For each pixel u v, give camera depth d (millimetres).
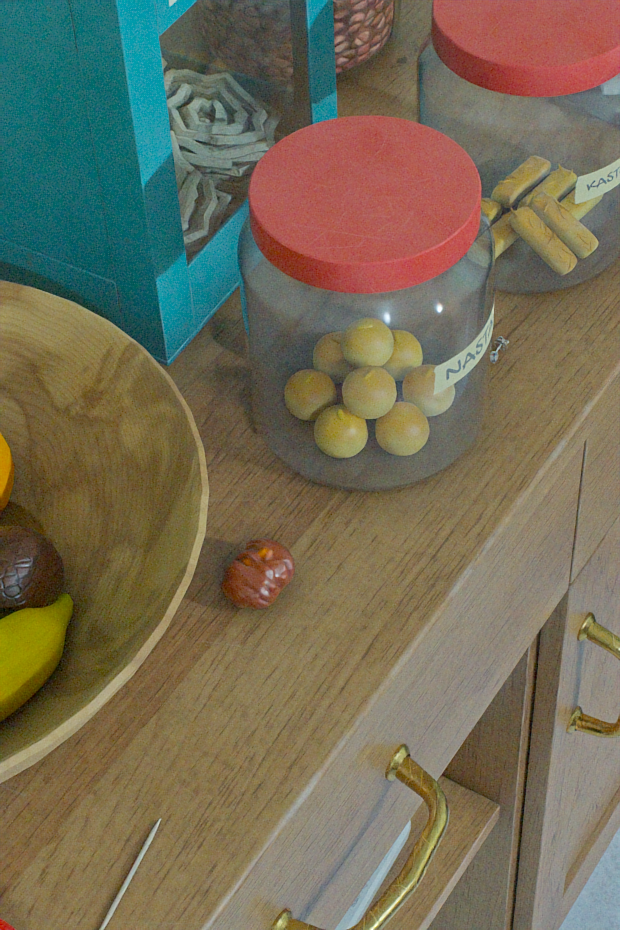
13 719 763
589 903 1620
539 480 892
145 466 824
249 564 830
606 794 1512
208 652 824
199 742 790
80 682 760
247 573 827
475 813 1287
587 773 1403
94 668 763
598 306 973
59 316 855
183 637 830
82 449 852
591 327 962
